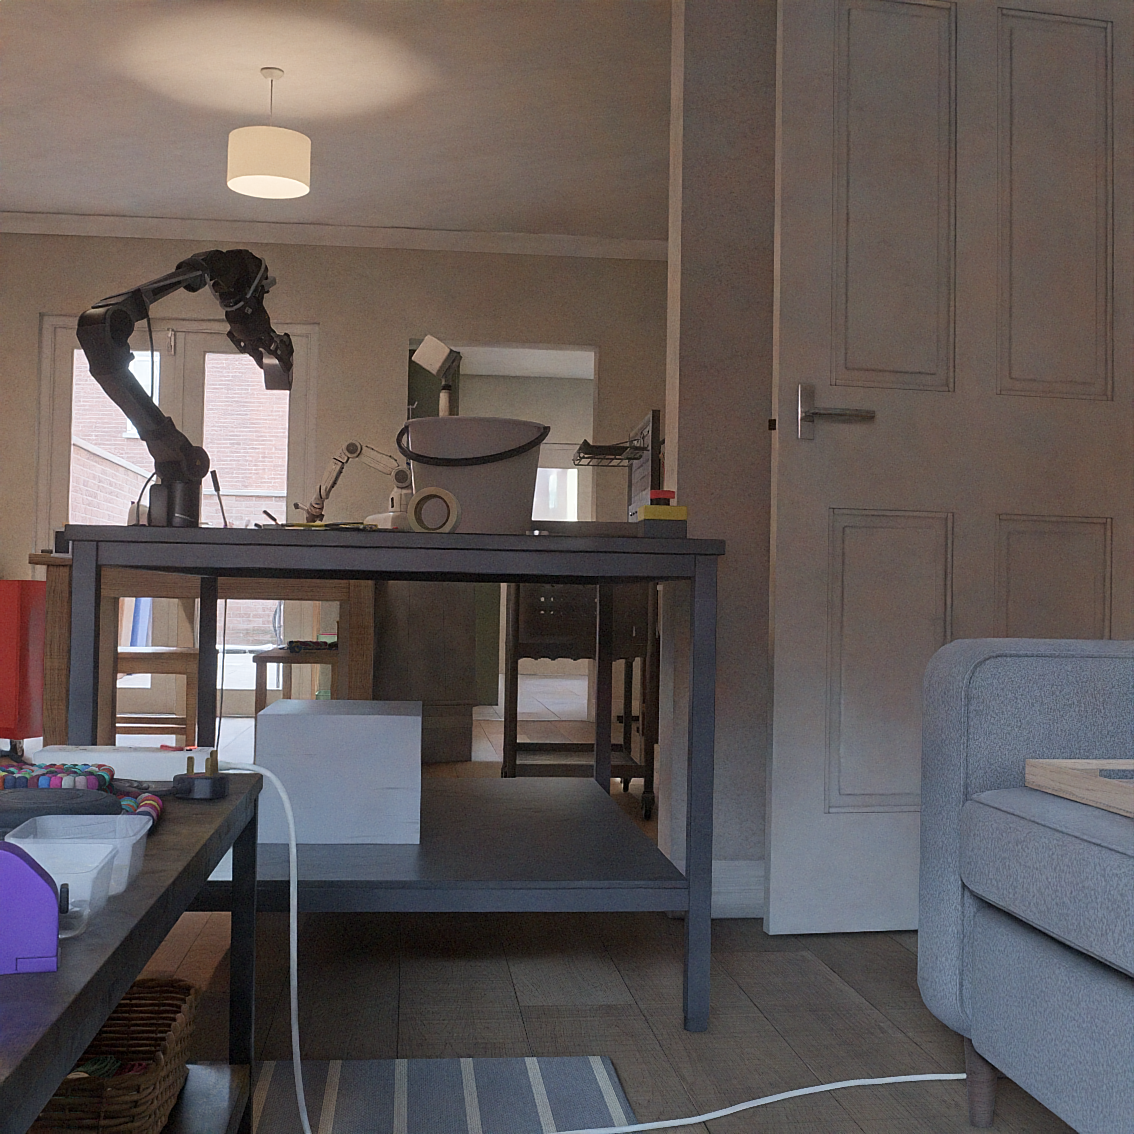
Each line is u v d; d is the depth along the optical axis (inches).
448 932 109.42
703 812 85.34
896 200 112.74
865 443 111.63
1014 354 114.55
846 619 111.19
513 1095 72.92
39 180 266.52
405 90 216.66
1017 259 114.78
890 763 111.70
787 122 110.85
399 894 83.33
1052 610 114.79
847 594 111.24
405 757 95.90
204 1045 80.35
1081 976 55.26
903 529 112.33
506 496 107.37
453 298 302.25
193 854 42.44
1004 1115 71.44
